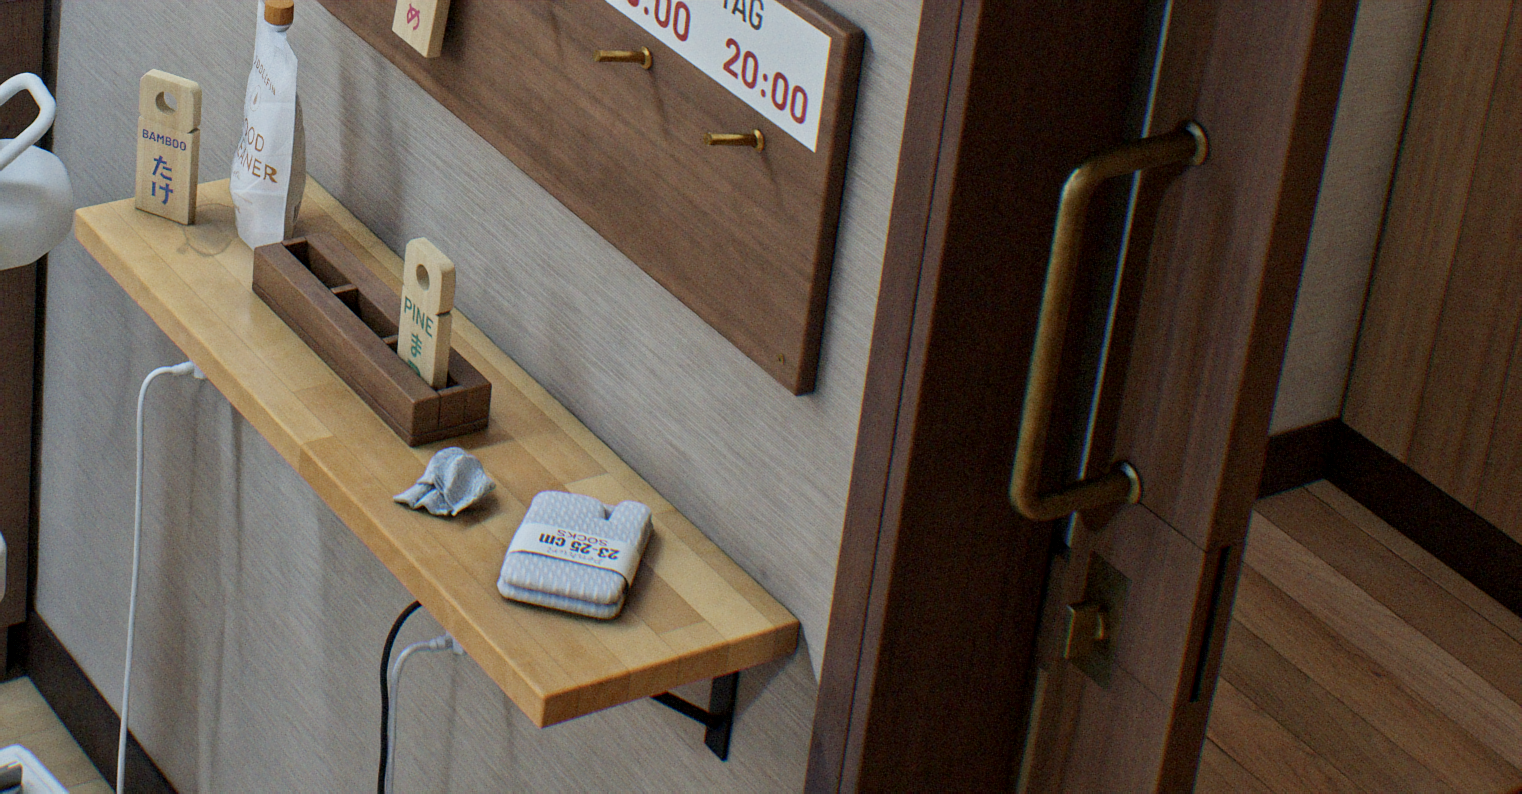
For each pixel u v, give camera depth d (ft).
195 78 9.993
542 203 8.359
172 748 10.939
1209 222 6.922
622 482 8.113
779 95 7.306
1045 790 7.696
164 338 10.484
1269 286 6.838
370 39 8.891
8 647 12.028
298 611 9.951
